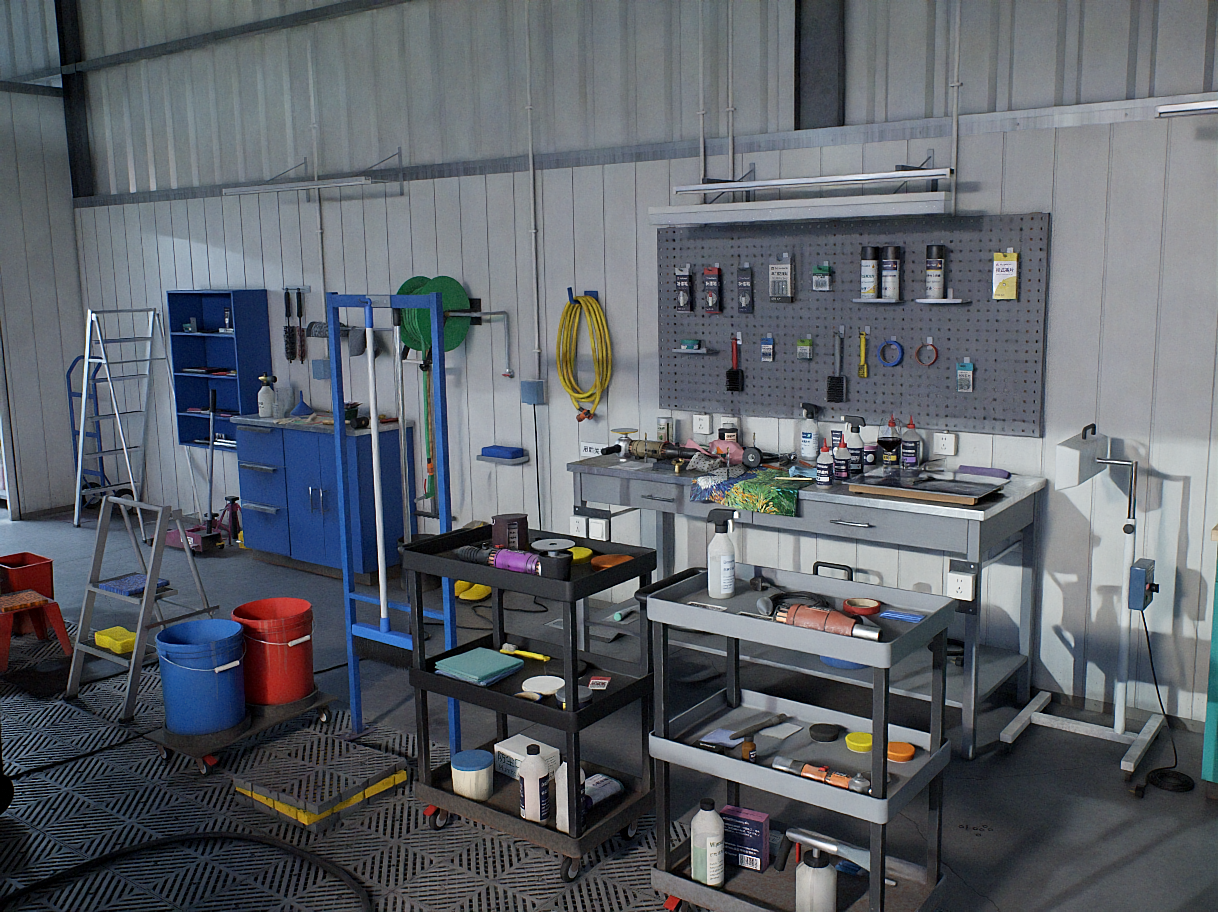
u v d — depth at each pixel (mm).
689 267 5148
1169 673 4210
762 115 4981
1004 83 4370
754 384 5036
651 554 3337
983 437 4503
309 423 6413
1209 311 3963
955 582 3882
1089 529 4309
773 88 4950
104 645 4626
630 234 5378
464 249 6029
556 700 3266
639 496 4692
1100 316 4180
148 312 7890
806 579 3077
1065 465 3791
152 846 3488
